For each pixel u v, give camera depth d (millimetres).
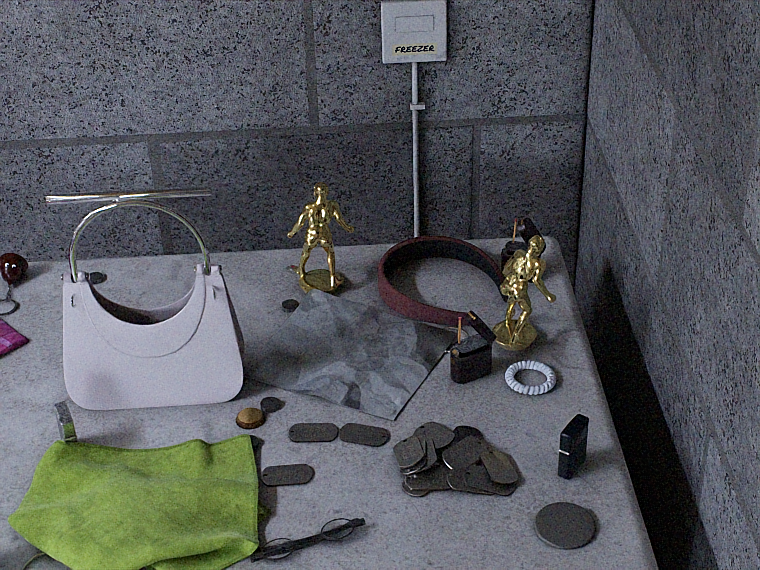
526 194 1839
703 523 1275
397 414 1338
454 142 1787
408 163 1802
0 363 1432
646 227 1452
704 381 1245
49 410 1361
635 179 1495
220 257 1599
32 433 1331
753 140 1064
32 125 1743
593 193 1755
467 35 1697
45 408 1364
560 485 1242
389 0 1659
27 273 1582
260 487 1253
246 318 1489
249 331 1467
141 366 1337
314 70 1718
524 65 1726
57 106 1729
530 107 1762
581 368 1392
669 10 1302
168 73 1709
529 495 1232
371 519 1212
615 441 1296
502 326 1442
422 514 1216
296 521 1213
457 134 1780
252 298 1522
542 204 1850
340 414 1341
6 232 1836
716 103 1158
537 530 1187
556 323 1462
